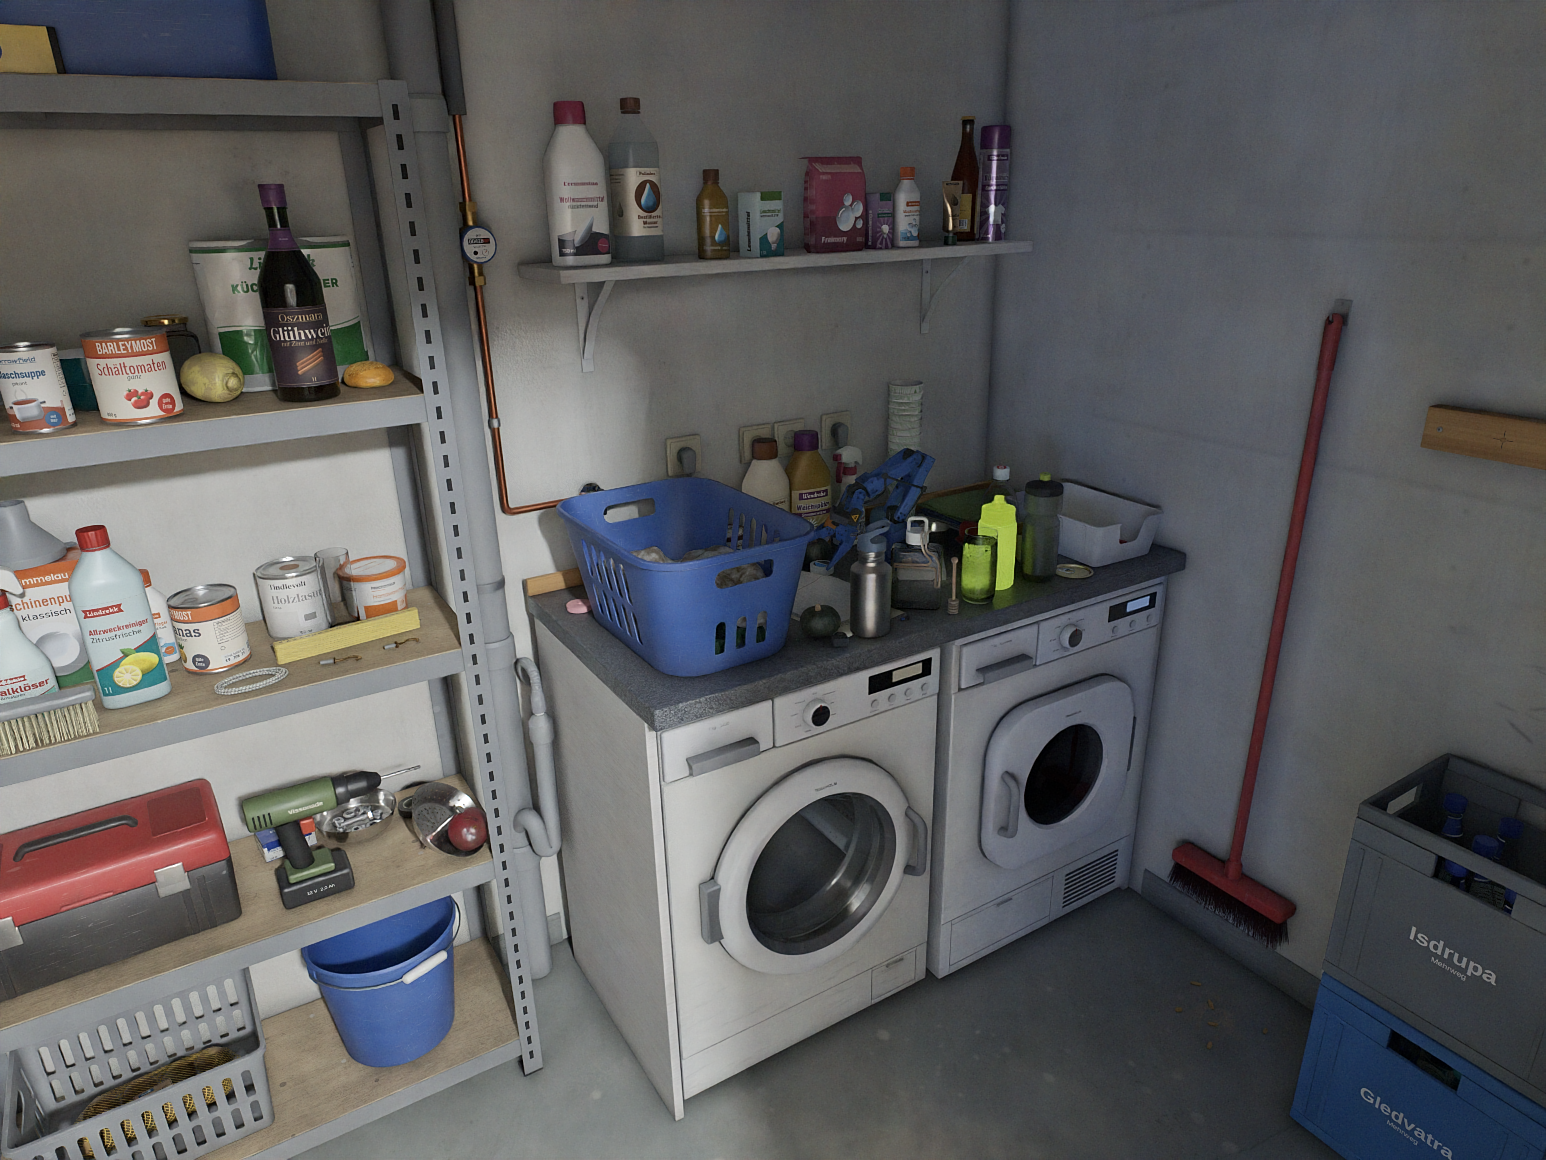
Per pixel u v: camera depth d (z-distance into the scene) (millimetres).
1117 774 2277
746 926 1831
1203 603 2166
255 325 1546
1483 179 1564
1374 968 1680
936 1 2170
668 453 2151
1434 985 1599
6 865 1559
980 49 2265
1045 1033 2101
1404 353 1715
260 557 1794
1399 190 1669
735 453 2247
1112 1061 2031
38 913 1520
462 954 2217
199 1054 1922
